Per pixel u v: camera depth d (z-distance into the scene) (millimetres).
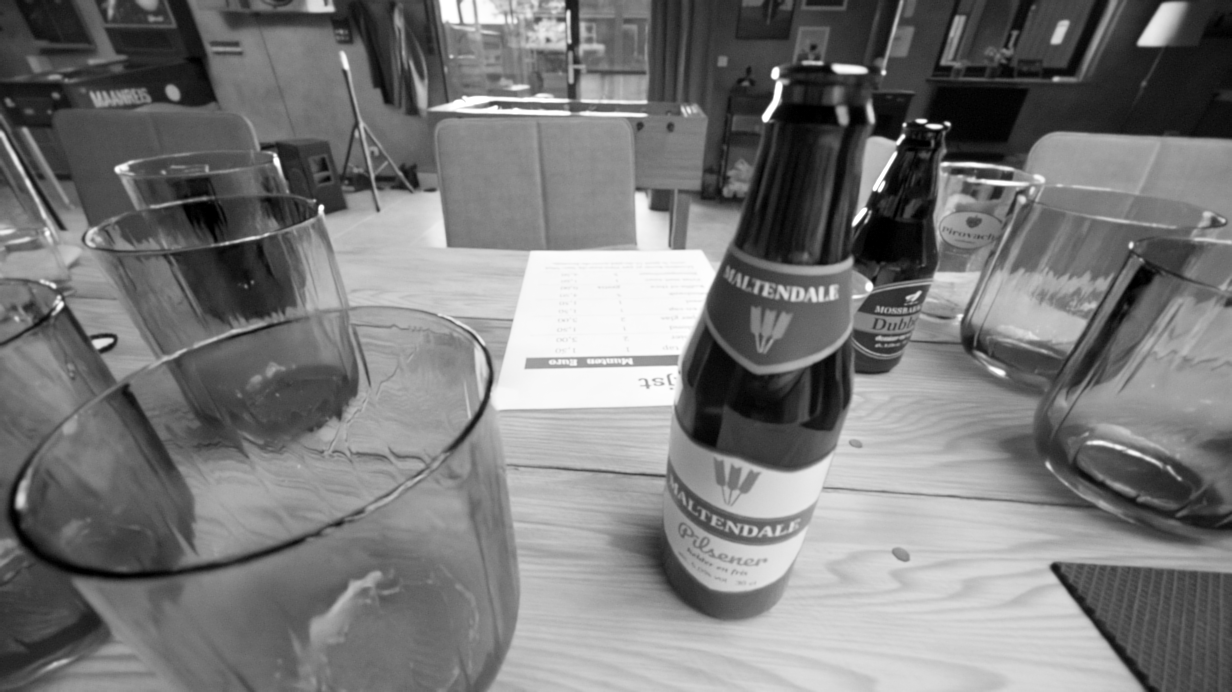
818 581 219
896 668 188
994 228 374
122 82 3706
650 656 191
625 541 235
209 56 4336
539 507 252
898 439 302
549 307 449
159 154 1136
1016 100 3901
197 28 4226
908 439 302
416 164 4693
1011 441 302
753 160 4426
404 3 4004
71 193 4269
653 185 2451
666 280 507
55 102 3391
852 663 190
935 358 385
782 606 209
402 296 467
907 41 3862
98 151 1125
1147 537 242
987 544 237
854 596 213
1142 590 213
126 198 1166
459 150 1071
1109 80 3891
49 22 4285
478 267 533
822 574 222
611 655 191
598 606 208
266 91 4453
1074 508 262
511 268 532
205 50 4299
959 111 3974
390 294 470
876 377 361
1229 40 3697
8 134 1798
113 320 417
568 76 4200
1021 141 4170
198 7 3954
